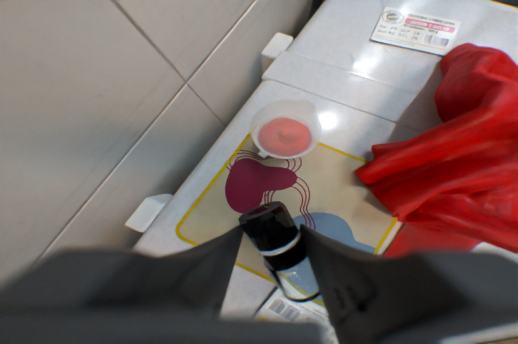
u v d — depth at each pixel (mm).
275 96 176
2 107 86
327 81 177
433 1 188
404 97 172
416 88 173
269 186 159
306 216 154
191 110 219
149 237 159
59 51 91
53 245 164
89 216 181
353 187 157
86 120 122
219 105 272
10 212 117
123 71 124
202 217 156
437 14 186
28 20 77
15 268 145
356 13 189
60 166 126
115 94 128
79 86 107
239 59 241
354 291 52
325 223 153
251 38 235
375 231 151
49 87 96
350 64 179
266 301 148
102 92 120
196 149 297
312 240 96
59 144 117
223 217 156
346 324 61
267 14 233
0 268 134
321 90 176
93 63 106
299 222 154
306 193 157
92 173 153
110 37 106
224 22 176
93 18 94
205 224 155
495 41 179
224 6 164
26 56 83
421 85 174
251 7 198
